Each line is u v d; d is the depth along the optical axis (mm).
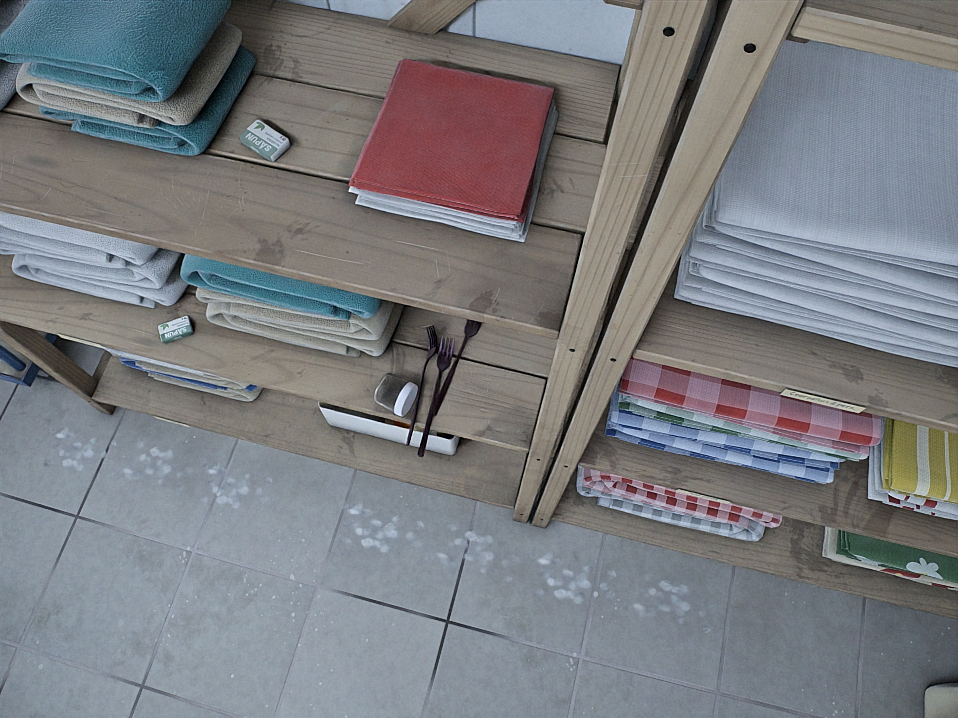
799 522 1586
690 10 397
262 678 1568
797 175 670
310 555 1672
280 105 913
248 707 1545
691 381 1025
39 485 1731
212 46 855
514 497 1607
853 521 1149
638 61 437
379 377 1243
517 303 805
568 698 1556
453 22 960
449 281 815
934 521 1149
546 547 1682
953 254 626
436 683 1567
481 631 1609
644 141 497
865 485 1172
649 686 1565
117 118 830
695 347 785
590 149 888
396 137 845
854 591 1528
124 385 1706
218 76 856
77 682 1560
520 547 1681
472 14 941
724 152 486
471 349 1264
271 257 827
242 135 877
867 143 690
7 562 1659
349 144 889
